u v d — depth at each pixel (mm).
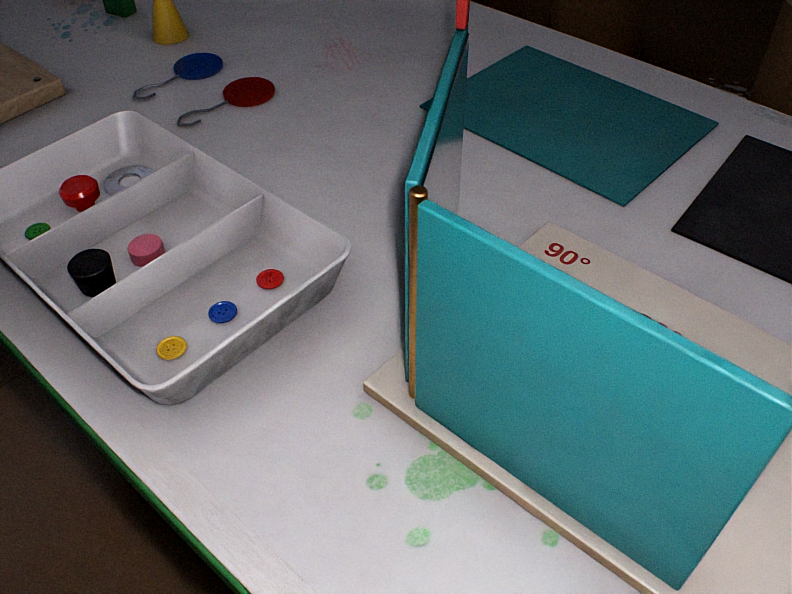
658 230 641
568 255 601
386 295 587
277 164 718
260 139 751
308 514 451
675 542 375
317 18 957
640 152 723
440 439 477
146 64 873
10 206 658
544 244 611
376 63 865
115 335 553
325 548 435
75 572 990
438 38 911
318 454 482
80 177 657
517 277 346
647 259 614
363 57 876
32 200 671
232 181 641
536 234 620
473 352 407
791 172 698
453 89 464
